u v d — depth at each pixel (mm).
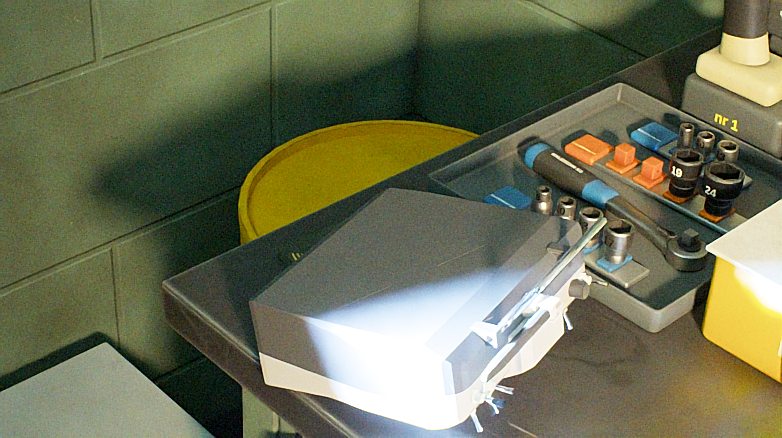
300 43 1858
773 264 1056
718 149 1275
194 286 1143
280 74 1859
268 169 1820
